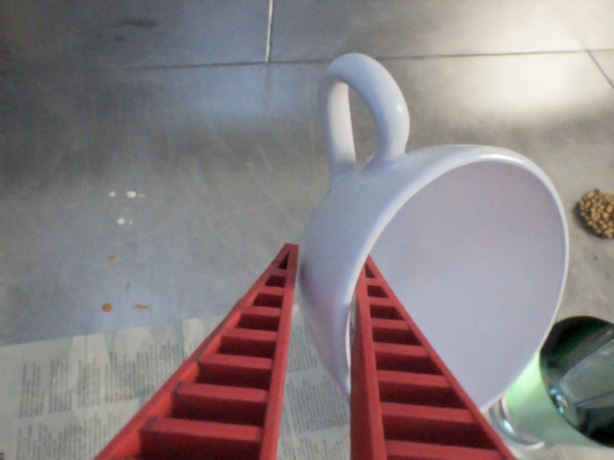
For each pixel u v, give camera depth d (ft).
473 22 2.011
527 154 1.890
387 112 0.388
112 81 1.821
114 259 1.455
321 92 0.444
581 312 1.557
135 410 1.245
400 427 0.304
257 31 1.842
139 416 0.278
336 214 0.438
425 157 0.420
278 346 0.340
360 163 1.763
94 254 1.455
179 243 1.508
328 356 0.419
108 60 1.818
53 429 1.200
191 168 1.660
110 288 1.407
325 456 1.244
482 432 0.293
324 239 0.436
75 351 1.302
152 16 1.706
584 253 1.679
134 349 1.323
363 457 0.294
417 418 0.298
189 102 1.814
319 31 1.898
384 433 0.308
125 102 1.776
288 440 1.253
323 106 0.459
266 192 1.647
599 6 2.073
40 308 1.352
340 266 0.399
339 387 0.427
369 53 2.039
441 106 1.970
